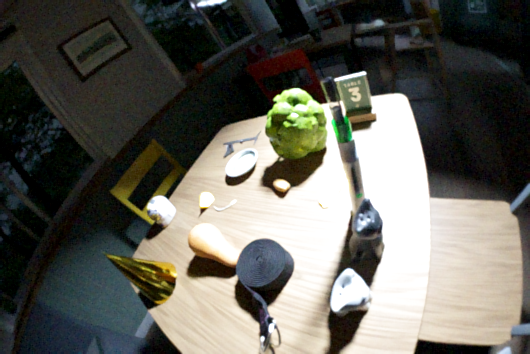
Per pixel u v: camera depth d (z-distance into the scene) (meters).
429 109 1.129
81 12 0.626
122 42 0.910
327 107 0.512
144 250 0.472
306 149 0.366
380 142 0.330
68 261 0.672
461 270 0.248
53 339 0.383
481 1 0.674
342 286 0.126
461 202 0.349
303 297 0.216
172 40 11.556
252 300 0.246
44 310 0.426
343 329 0.160
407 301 0.142
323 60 3.063
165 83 1.227
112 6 0.785
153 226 0.538
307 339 0.170
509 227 0.196
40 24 0.428
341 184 0.311
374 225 0.148
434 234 0.357
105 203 0.916
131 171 0.828
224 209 0.430
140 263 0.309
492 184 0.529
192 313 0.266
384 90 1.557
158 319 0.279
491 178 0.548
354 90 0.364
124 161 1.024
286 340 0.179
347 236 0.249
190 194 0.554
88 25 0.698
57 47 0.569
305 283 0.230
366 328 0.147
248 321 0.221
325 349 0.150
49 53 0.545
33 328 0.309
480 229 0.266
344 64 2.518
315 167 0.379
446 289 0.248
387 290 0.166
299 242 0.283
